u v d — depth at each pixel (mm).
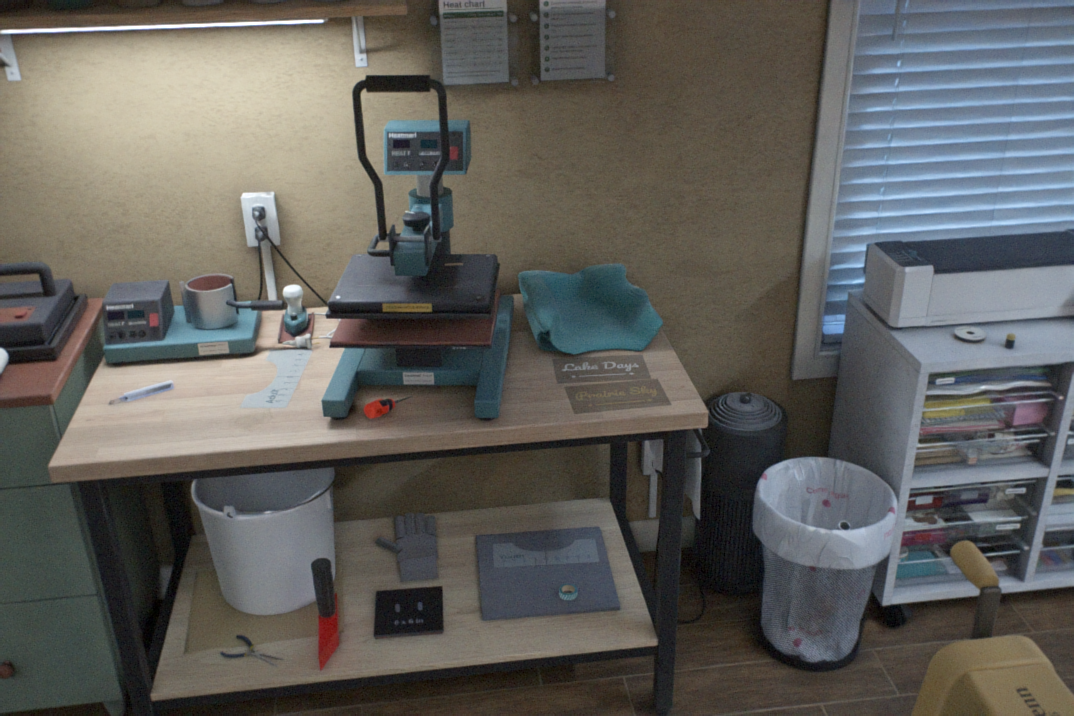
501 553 2583
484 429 1991
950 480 2468
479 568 2533
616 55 2352
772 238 2600
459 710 2445
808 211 2570
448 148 1909
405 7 2010
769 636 2622
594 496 2868
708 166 2496
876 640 2630
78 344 2203
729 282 2637
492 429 1992
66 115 2254
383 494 2775
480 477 2793
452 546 2629
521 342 2314
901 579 2657
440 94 1863
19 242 2359
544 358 2244
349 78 2297
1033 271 2421
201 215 2386
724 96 2426
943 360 2317
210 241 2415
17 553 2169
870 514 2546
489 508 2770
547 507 2770
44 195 2321
